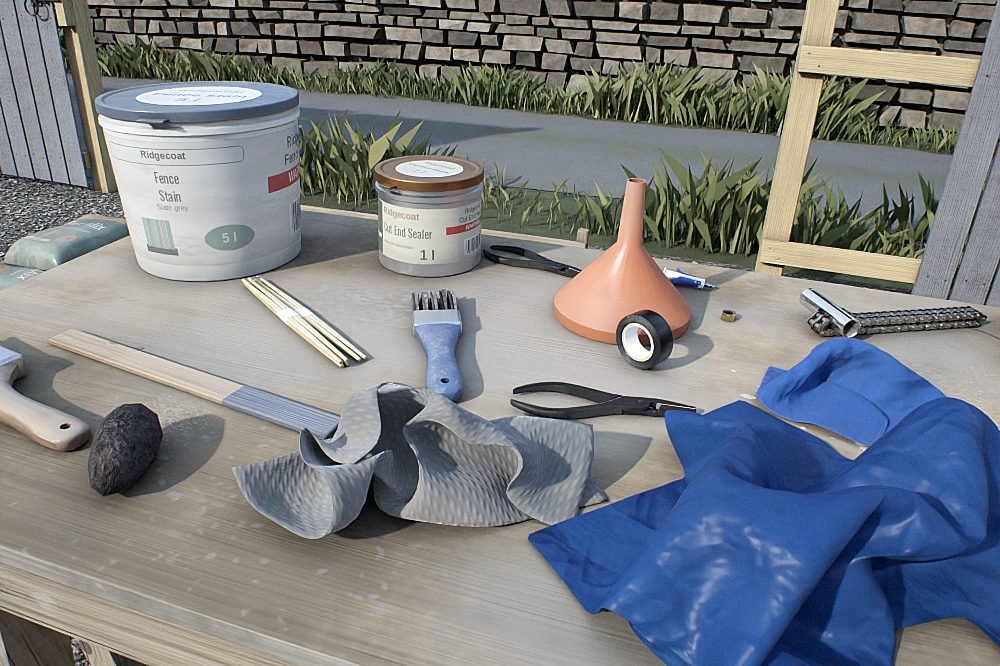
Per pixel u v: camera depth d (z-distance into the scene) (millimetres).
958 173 2461
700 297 851
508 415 612
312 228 1025
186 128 752
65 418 555
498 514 485
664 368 694
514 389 634
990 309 850
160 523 479
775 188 2726
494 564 458
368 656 392
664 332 664
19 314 751
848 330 751
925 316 785
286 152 844
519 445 479
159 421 585
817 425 613
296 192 891
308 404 617
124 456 495
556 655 397
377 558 459
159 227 809
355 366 678
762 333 770
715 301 842
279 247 878
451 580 444
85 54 3565
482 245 985
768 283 898
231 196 804
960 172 2457
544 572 453
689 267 937
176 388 631
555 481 508
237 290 824
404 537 477
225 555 455
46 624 499
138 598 427
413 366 681
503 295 836
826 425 601
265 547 463
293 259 916
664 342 663
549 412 603
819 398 641
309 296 816
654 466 555
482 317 782
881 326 778
